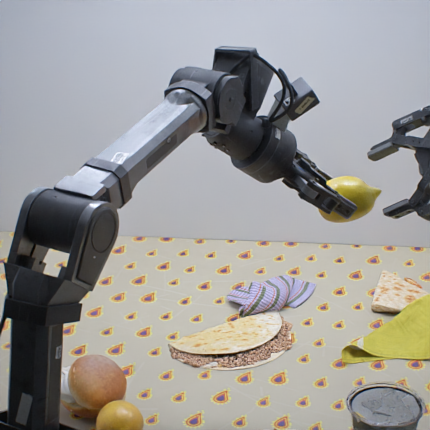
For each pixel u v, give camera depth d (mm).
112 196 1217
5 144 2123
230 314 1914
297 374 1752
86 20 2013
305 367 1769
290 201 2120
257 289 1902
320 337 1848
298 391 1711
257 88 1438
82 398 1613
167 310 1927
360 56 1996
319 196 1471
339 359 1790
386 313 1917
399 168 2075
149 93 2058
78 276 1161
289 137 1472
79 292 1180
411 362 1782
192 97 1336
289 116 1452
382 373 1754
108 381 1631
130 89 2058
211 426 1633
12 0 2010
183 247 2135
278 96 1468
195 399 1693
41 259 1226
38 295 1155
